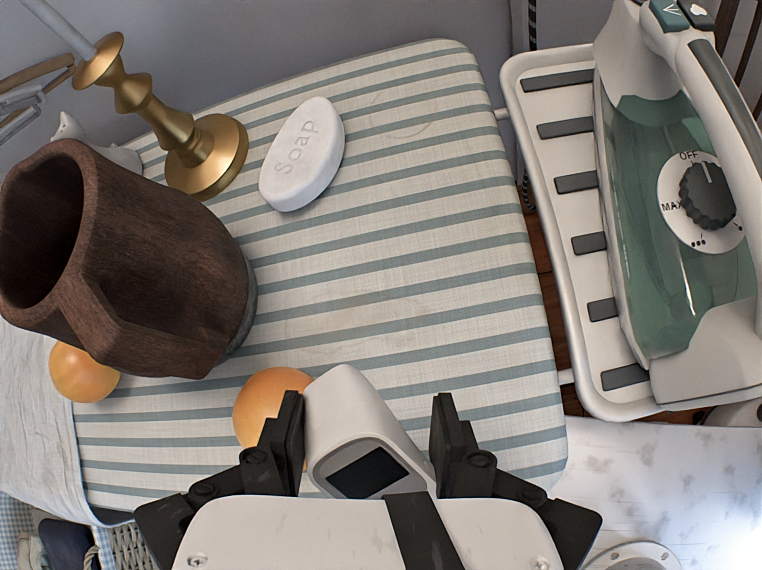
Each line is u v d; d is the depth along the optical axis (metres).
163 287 0.244
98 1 0.430
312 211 0.361
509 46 0.640
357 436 0.163
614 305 0.298
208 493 0.133
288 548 0.099
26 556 0.596
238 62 0.607
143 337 0.192
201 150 0.375
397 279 0.329
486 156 0.338
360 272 0.337
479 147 0.342
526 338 0.296
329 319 0.333
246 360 0.340
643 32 0.218
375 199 0.350
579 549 0.114
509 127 0.854
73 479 0.341
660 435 0.373
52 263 0.260
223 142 0.385
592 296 0.307
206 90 0.648
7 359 0.418
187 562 0.091
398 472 0.171
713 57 0.174
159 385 0.354
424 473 0.170
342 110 0.382
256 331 0.345
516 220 0.321
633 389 0.283
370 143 0.365
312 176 0.338
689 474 0.352
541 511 0.135
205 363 0.247
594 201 0.325
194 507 0.131
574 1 0.546
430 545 0.100
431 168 0.346
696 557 0.321
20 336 0.419
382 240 0.340
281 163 0.349
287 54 0.611
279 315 0.344
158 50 0.545
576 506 0.134
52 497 0.347
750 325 0.178
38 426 0.378
